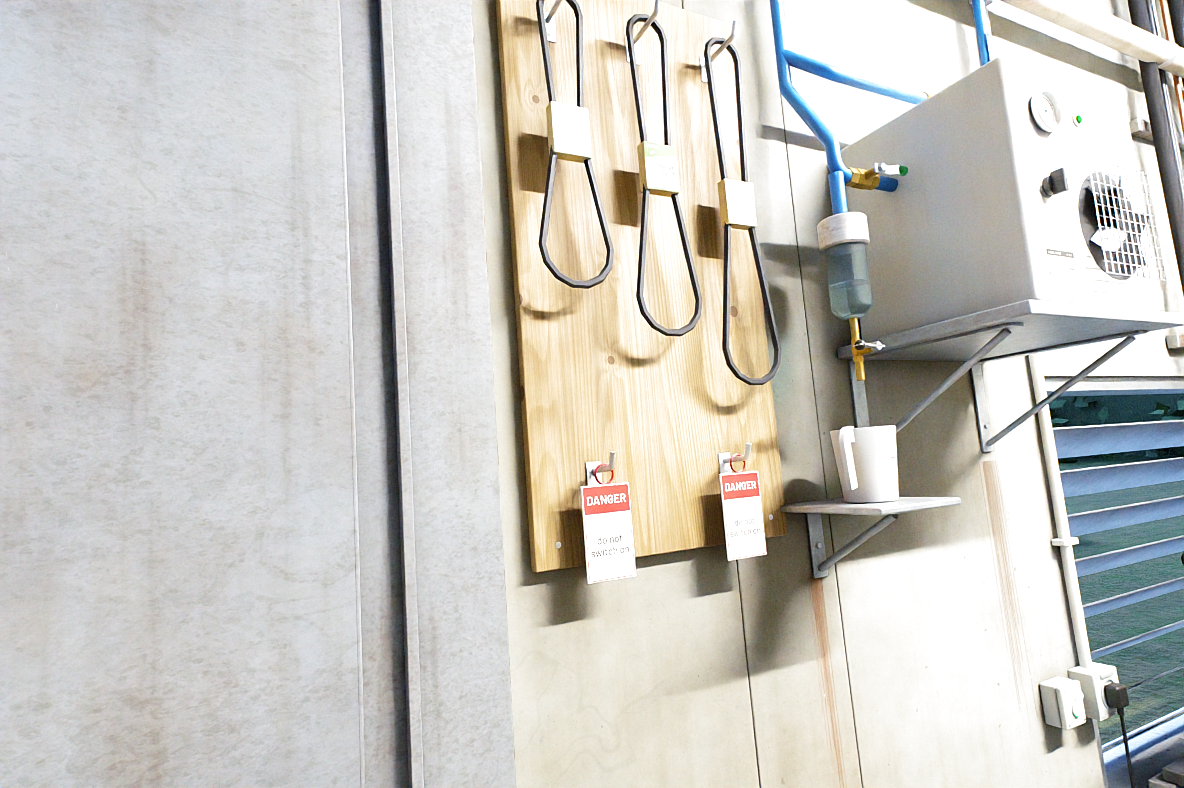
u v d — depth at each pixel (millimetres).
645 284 941
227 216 583
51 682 484
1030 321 900
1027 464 1337
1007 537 1273
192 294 561
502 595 698
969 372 1292
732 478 925
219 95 594
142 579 517
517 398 844
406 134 721
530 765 786
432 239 717
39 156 525
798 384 1077
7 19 529
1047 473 1364
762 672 961
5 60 524
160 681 514
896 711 1073
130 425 528
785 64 1097
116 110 554
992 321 890
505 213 874
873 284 1105
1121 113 1059
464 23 773
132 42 567
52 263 519
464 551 685
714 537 934
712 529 935
